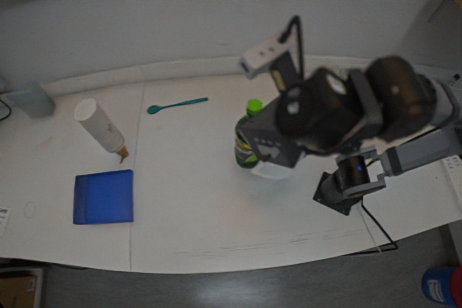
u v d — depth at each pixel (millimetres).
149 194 540
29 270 1094
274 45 257
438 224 498
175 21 525
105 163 572
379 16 516
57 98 672
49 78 609
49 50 514
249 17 536
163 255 480
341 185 447
